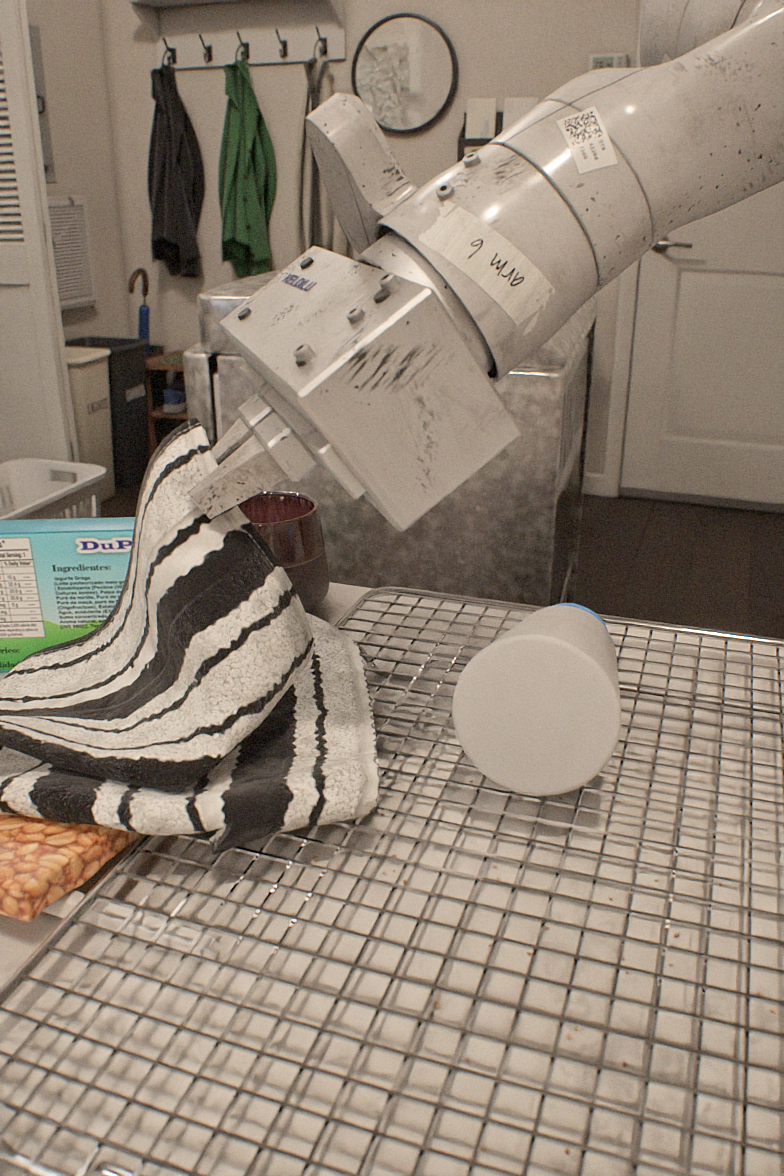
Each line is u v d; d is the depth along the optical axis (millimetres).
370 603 569
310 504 555
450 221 327
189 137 3698
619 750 423
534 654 340
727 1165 241
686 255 3271
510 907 332
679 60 325
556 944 316
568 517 1941
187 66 3604
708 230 3216
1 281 3068
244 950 314
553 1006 291
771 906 331
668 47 364
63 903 322
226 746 350
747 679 482
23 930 321
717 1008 289
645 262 3327
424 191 341
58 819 333
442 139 3405
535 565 1542
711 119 328
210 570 361
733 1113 255
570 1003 292
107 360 3511
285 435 335
